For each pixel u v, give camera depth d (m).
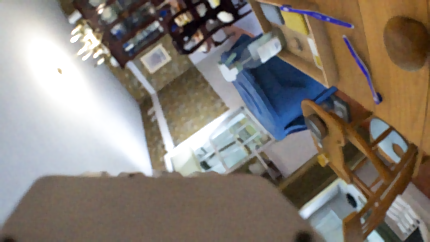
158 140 4.198
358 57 0.529
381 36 0.423
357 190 2.081
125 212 0.060
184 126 4.111
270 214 0.065
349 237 0.688
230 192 0.076
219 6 2.288
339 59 0.638
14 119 1.491
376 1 0.375
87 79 3.439
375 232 1.754
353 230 0.679
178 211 0.064
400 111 0.496
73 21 3.895
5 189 1.079
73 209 0.057
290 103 1.460
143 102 5.457
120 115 3.933
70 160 1.961
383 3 0.361
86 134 2.520
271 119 1.485
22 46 2.058
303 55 0.827
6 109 1.443
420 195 1.686
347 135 0.885
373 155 0.741
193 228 0.057
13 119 1.479
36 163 1.503
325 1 0.527
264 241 0.053
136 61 5.011
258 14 0.872
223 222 0.060
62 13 3.826
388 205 0.785
